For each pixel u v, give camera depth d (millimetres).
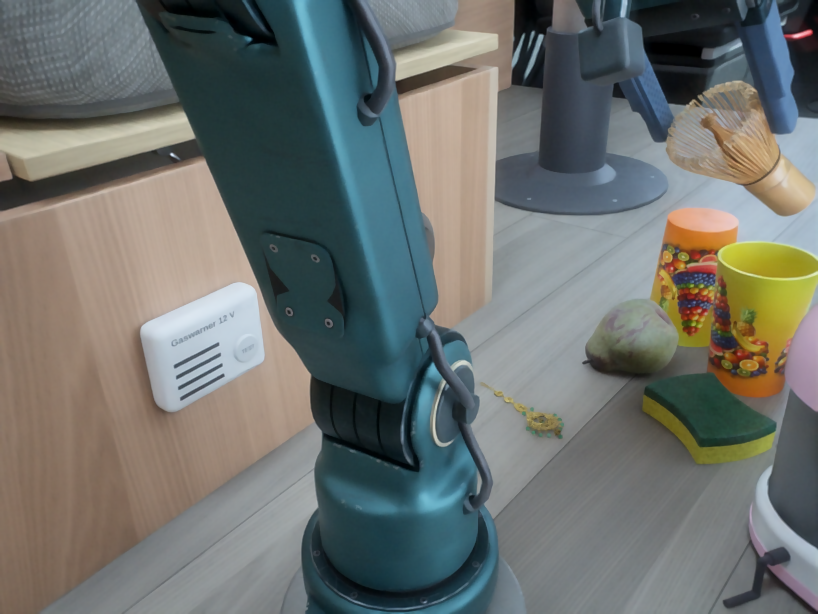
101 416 539
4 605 527
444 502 398
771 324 696
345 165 268
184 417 596
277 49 243
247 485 647
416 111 711
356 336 321
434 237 775
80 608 549
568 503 618
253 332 592
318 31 241
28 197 573
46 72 477
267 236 311
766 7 419
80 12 473
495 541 450
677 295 802
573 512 609
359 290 307
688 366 786
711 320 806
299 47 238
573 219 1135
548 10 1889
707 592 544
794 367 500
